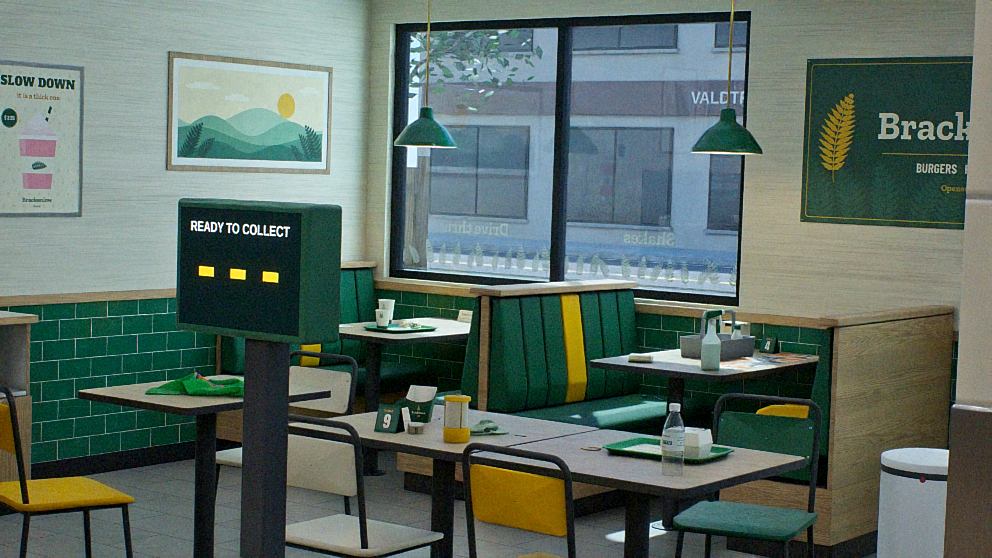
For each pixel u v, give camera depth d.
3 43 7.978
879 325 7.210
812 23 8.256
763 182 8.450
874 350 7.187
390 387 9.463
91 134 8.424
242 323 1.966
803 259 8.329
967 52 7.782
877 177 8.068
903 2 7.964
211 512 6.322
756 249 8.487
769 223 8.437
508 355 7.997
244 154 9.257
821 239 8.265
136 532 7.265
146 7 8.648
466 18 9.569
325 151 9.764
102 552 6.877
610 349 8.680
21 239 8.133
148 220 8.753
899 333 7.378
